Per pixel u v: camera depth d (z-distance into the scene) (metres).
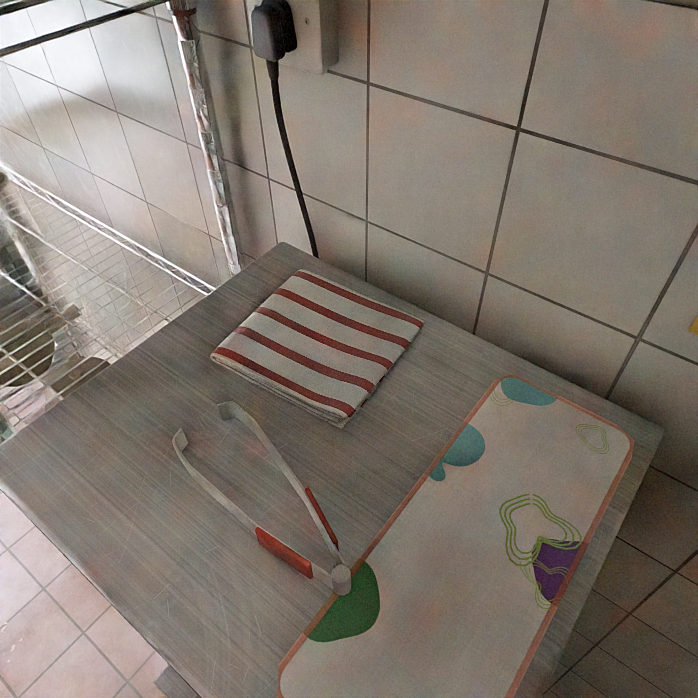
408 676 0.366
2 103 1.045
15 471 0.474
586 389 0.573
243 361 0.539
